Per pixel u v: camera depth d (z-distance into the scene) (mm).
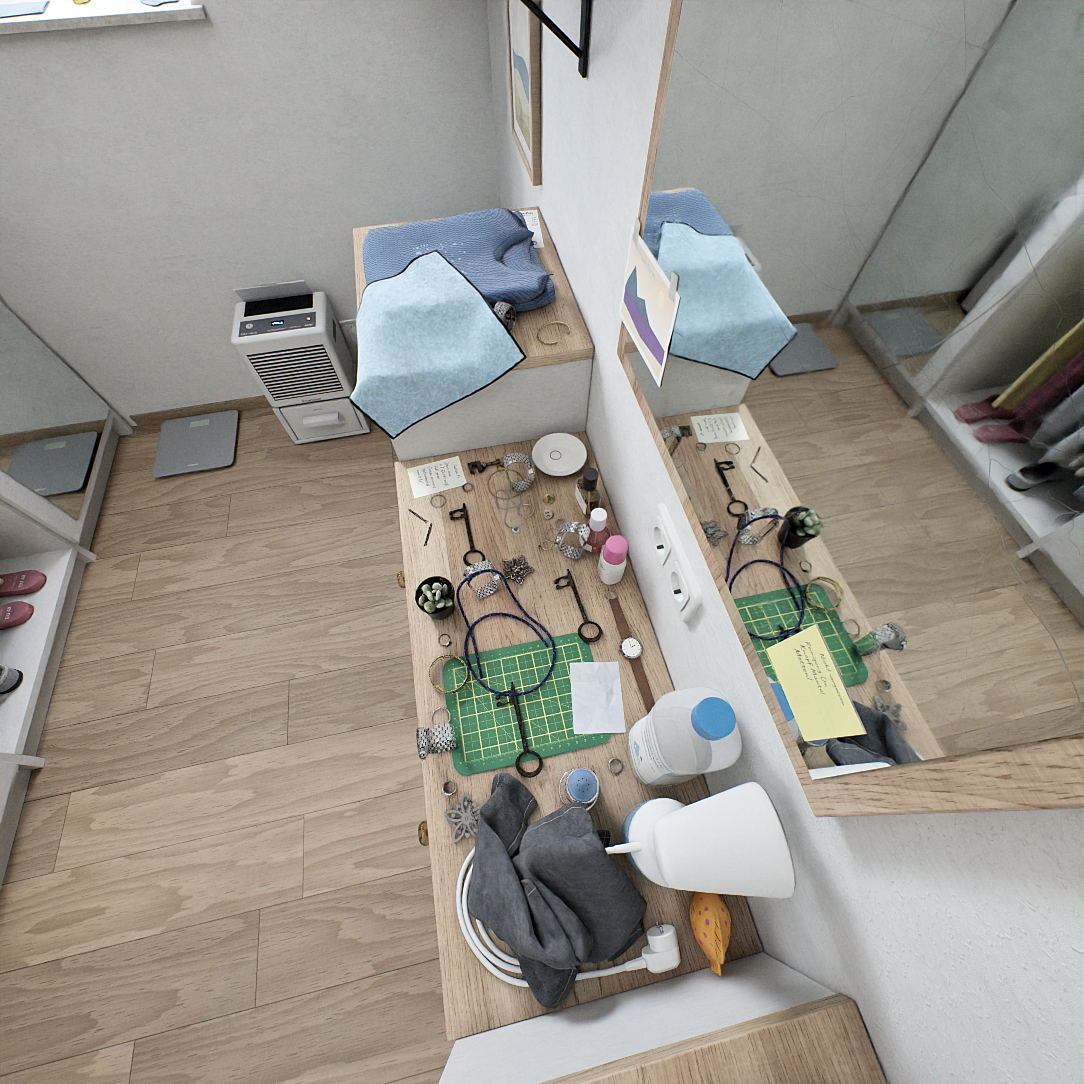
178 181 1413
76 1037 1150
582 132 726
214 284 1667
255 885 1291
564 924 575
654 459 686
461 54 1312
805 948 520
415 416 902
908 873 349
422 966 1210
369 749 1451
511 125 1132
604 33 586
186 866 1312
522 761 731
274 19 1189
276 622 1644
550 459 999
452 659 806
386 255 922
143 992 1188
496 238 958
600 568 854
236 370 1953
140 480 1932
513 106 1091
